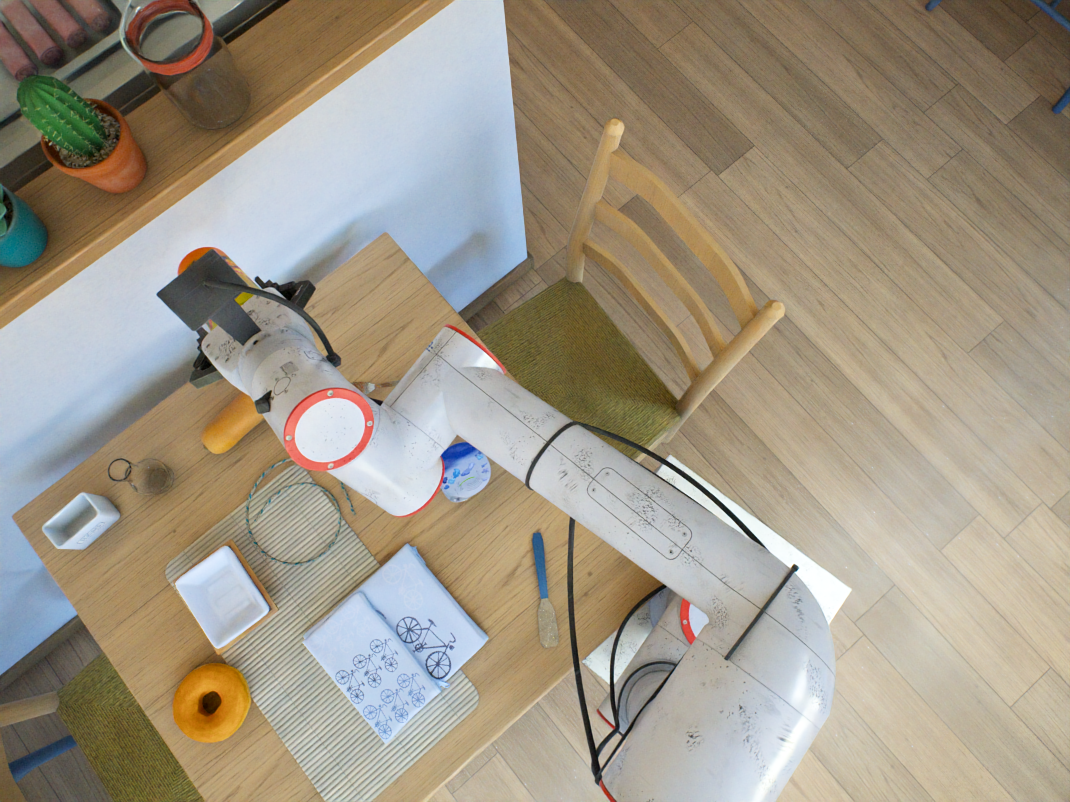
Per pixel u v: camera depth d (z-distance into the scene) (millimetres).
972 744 1737
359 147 1115
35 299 908
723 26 2152
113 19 1003
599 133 2086
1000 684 1764
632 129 2087
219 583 1089
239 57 952
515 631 1095
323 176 1111
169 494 1146
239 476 1151
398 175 1243
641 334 1960
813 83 2108
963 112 2081
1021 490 1859
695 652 632
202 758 1066
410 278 1215
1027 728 1743
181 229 995
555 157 2073
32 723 1781
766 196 2038
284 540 1126
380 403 800
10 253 853
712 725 585
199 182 939
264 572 1117
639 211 2034
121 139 845
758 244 2008
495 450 731
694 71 2123
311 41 955
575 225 1312
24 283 891
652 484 685
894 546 1835
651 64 2130
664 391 1469
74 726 1355
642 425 1453
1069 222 2007
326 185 1133
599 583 1108
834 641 1790
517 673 1083
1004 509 1849
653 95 2109
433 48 1055
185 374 1277
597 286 1991
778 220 2022
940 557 1827
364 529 1130
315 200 1143
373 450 711
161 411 1174
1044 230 2003
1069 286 1969
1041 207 2017
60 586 1120
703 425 1906
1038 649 1779
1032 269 1980
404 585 1097
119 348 1103
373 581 1100
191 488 1148
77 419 1170
